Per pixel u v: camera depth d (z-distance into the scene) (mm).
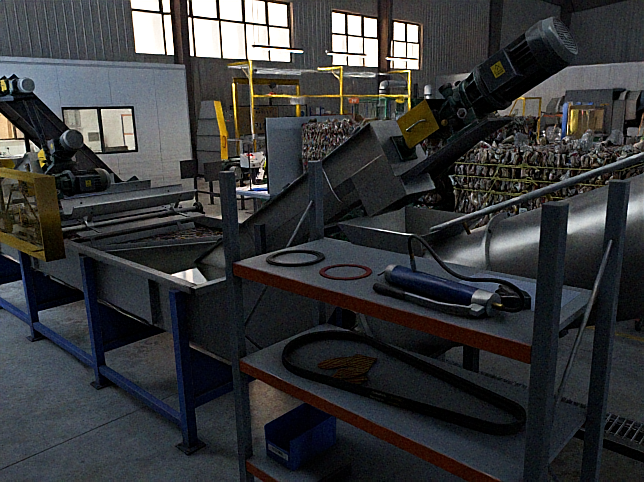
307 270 1714
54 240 3533
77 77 9957
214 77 16957
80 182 4107
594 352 1460
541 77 1923
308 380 1745
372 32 22315
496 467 1303
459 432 1446
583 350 4066
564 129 9670
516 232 1958
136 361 4071
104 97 10366
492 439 1412
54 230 3524
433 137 2246
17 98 7359
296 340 1987
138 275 3160
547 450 1187
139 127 10960
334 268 1728
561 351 4058
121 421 3280
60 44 13591
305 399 1694
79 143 4741
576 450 2897
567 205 1063
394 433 1460
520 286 1511
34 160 5206
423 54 24772
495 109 2112
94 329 3616
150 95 11033
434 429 1463
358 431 2159
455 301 1358
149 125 11110
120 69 10512
